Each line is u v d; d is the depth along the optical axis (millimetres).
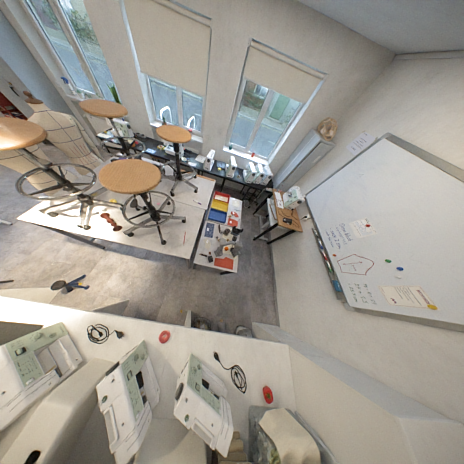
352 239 1158
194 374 753
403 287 809
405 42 1021
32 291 1176
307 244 1667
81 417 597
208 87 1686
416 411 592
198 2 1187
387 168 1052
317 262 1460
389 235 934
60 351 733
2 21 1462
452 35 778
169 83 1753
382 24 941
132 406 598
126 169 672
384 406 579
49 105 2002
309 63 1370
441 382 629
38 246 1603
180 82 1728
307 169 2002
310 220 1727
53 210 948
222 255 1425
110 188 576
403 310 786
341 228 1279
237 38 1317
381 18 890
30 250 1560
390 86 1220
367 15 919
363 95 1468
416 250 800
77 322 866
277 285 2020
